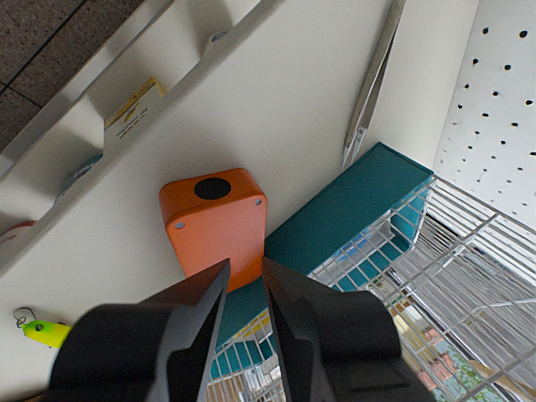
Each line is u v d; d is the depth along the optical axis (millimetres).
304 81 130
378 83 152
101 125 325
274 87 123
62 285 140
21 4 472
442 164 309
